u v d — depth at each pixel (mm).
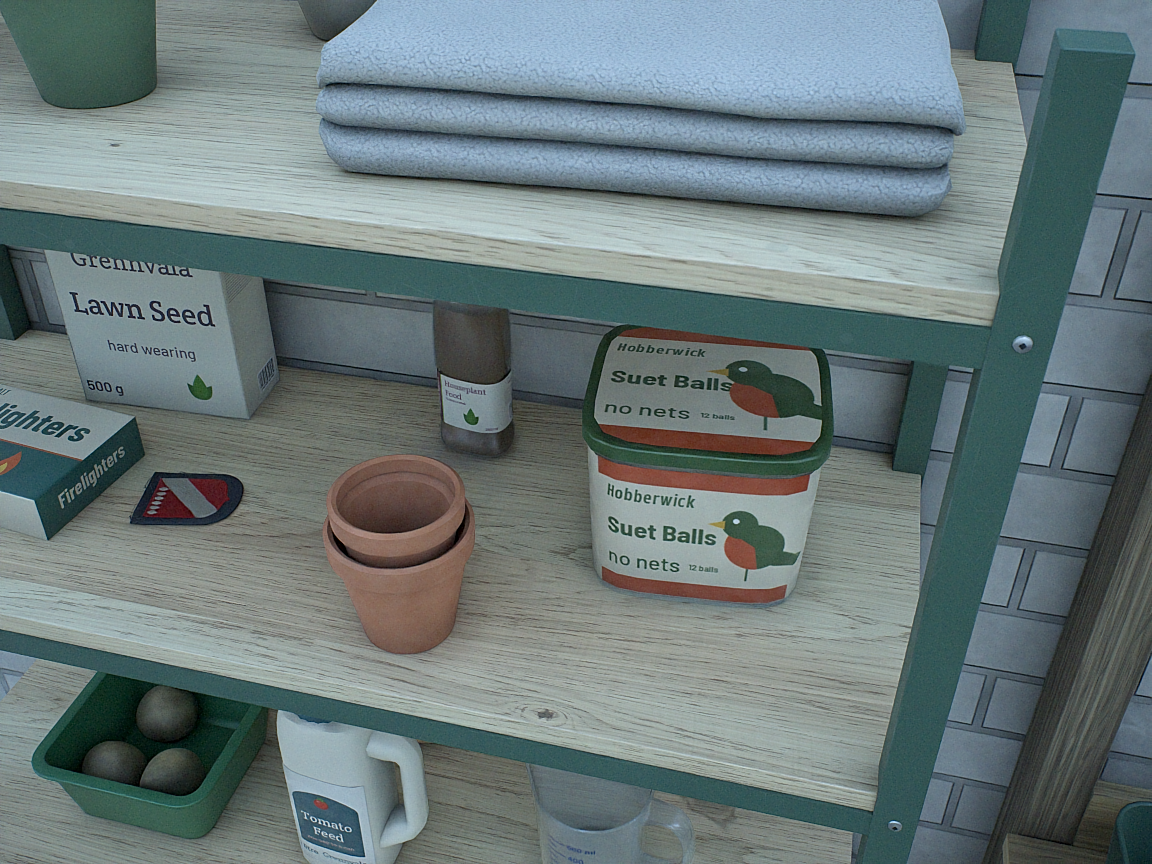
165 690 1079
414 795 914
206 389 942
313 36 753
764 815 1033
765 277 485
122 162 577
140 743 1096
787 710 696
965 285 469
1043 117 419
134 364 942
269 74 690
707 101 502
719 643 742
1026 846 1007
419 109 533
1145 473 799
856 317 483
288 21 782
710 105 503
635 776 689
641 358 784
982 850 1154
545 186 552
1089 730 932
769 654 734
